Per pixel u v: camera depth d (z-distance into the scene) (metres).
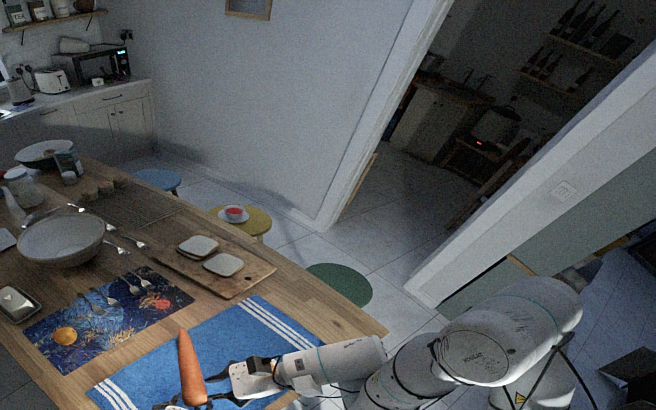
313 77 1.010
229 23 0.897
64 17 1.012
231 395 0.714
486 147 1.960
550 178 0.774
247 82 1.237
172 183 1.448
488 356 0.246
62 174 1.071
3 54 1.168
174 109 1.767
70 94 1.481
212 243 0.959
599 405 1.767
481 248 1.317
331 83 0.995
